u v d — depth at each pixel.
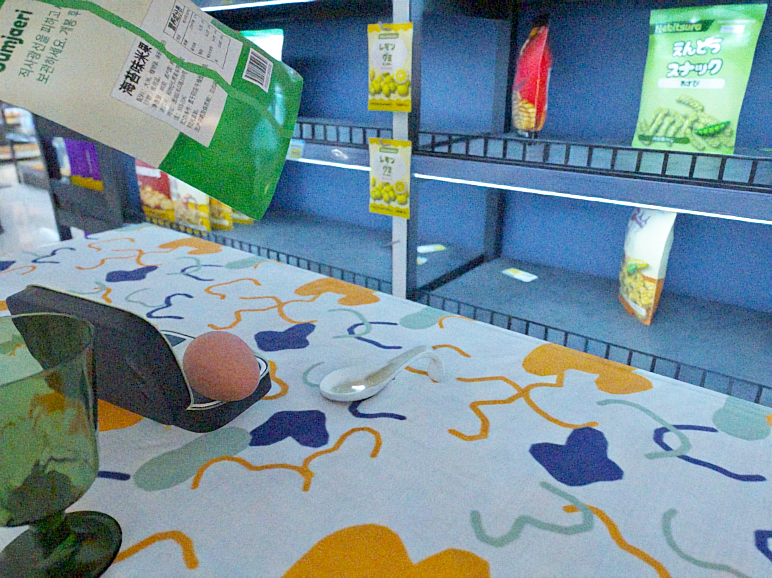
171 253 0.970
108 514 0.406
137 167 1.551
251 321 0.711
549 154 0.897
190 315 0.729
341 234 1.467
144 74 0.370
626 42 1.016
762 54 0.902
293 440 0.485
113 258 0.946
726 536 0.385
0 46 0.342
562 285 1.123
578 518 0.401
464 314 0.995
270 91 0.438
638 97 1.030
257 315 0.728
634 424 0.505
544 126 1.153
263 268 0.896
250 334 0.677
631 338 0.905
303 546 0.379
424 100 1.309
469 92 1.233
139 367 0.428
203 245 1.012
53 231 4.163
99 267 0.904
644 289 0.941
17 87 0.341
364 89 1.406
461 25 1.199
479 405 0.534
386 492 0.426
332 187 1.573
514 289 1.104
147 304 0.763
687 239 1.050
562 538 0.384
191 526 0.395
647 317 0.950
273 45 1.319
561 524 0.396
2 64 0.340
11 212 4.709
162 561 0.368
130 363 0.432
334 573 0.358
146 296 0.789
